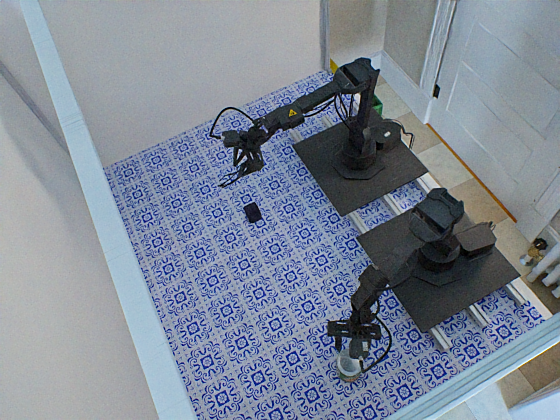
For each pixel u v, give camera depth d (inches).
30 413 26.40
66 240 47.82
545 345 20.54
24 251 36.35
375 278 46.52
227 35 66.17
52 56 33.12
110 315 50.00
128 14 56.94
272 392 54.21
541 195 84.81
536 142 81.25
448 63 94.42
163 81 66.96
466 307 55.90
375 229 62.40
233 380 55.32
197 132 76.27
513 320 55.93
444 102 101.78
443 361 54.24
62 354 34.05
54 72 32.20
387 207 65.63
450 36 90.37
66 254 45.69
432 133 110.47
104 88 63.23
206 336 58.40
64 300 39.44
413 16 98.46
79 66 59.08
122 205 70.05
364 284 47.17
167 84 67.70
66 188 57.80
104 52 59.24
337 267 61.60
